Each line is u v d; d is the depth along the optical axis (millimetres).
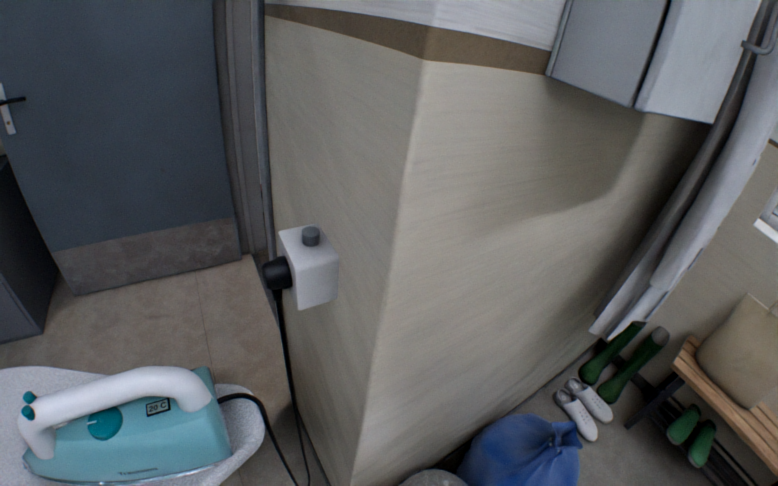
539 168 290
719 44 190
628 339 1391
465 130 214
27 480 242
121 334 1326
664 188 626
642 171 468
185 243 1602
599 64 183
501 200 286
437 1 150
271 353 1413
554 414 1330
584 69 193
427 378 457
